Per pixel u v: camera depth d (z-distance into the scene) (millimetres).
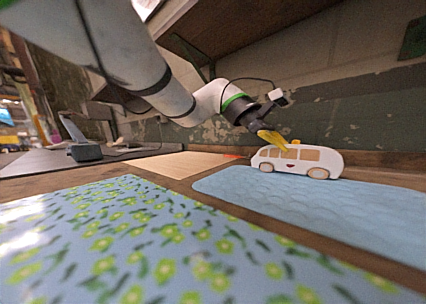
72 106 1695
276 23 383
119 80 181
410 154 311
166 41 444
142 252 113
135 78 182
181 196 214
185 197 210
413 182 244
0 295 85
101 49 130
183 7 340
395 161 327
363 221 140
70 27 107
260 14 353
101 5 106
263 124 301
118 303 79
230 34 421
